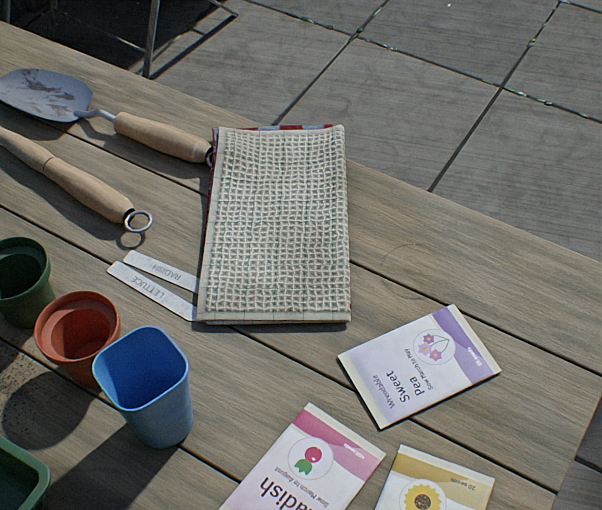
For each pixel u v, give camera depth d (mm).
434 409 682
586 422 669
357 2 2433
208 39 2350
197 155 850
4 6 1652
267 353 722
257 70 2253
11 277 753
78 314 700
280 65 2262
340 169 831
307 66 2254
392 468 646
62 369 719
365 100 2160
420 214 815
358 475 643
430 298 755
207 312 738
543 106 2122
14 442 677
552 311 738
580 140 2039
